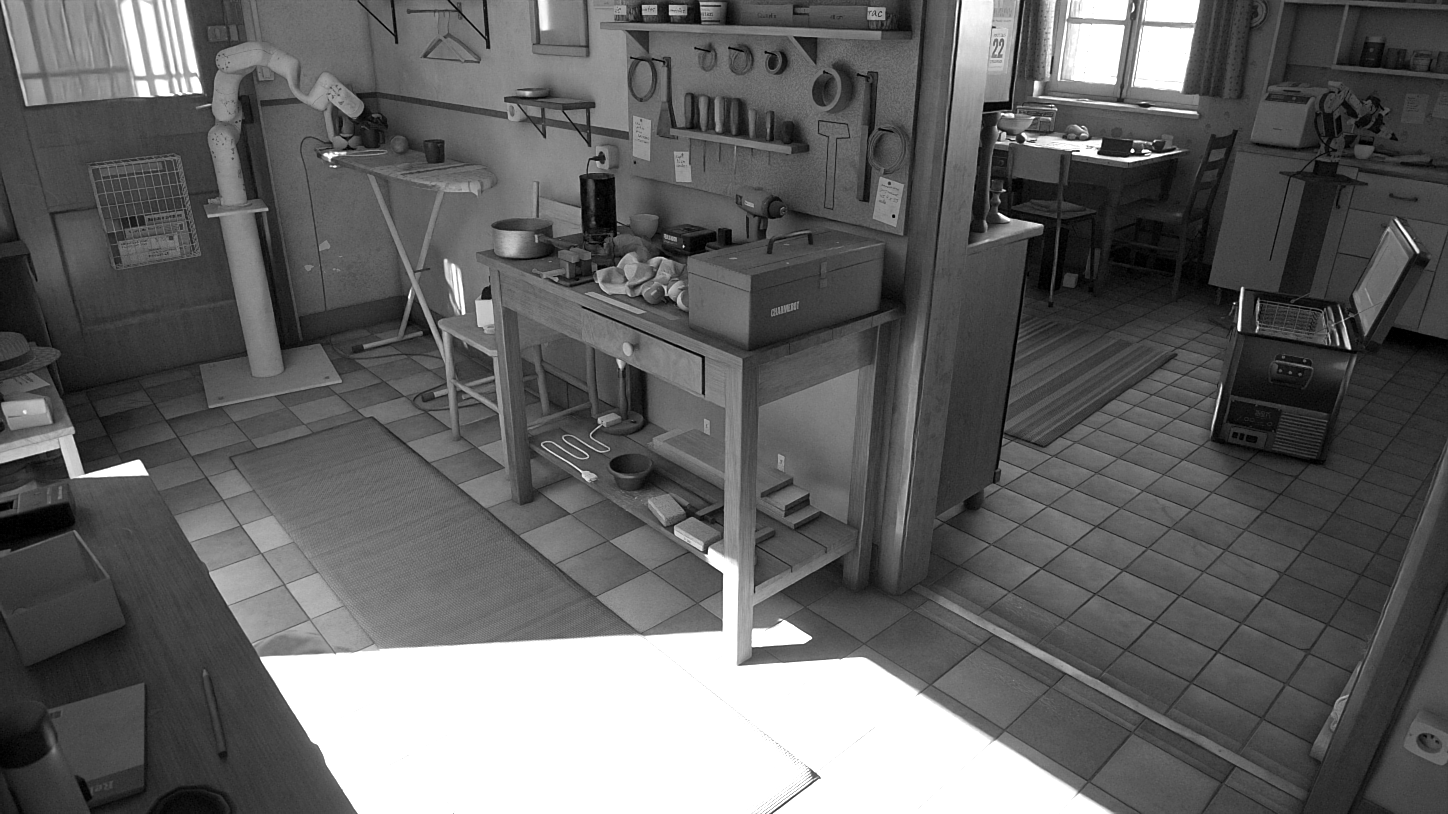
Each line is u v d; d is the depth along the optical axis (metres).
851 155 2.085
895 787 1.786
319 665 2.094
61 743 0.732
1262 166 4.388
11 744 0.531
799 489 2.387
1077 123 5.498
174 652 0.853
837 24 1.963
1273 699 2.009
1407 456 3.142
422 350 4.023
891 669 2.113
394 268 4.330
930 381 2.150
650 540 2.617
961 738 1.909
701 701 2.001
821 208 2.199
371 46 3.922
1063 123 5.565
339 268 4.146
